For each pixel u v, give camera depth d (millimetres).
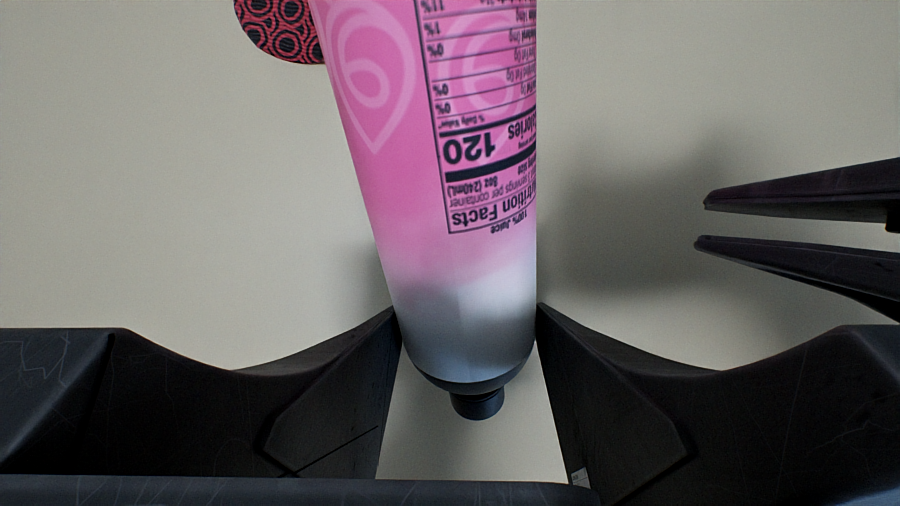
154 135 208
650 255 233
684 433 51
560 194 227
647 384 60
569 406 101
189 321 212
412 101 73
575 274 229
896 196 50
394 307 122
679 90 231
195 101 209
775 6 235
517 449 229
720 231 236
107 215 207
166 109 208
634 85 229
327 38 75
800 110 238
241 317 214
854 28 239
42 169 204
